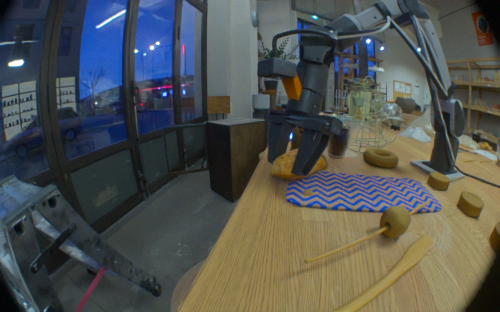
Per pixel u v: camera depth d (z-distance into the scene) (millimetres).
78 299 482
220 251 166
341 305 94
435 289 64
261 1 3513
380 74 4477
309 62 263
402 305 70
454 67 1483
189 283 341
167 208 1536
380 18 220
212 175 1817
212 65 2558
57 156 715
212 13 2314
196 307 103
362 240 142
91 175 996
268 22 3652
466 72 1209
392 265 116
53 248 244
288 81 266
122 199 1288
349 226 188
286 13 3478
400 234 136
